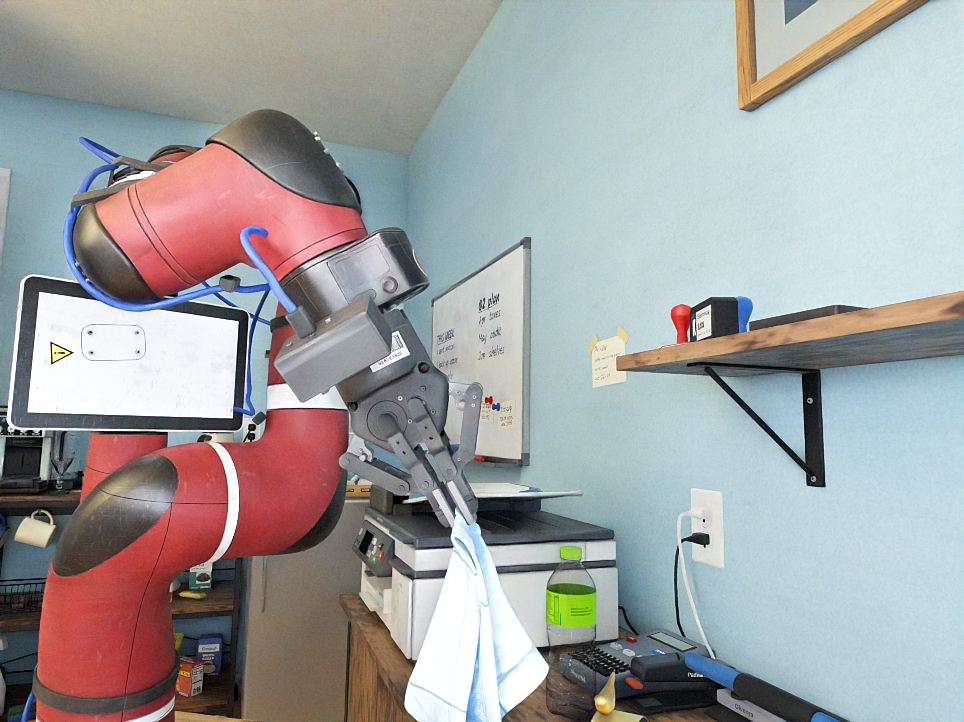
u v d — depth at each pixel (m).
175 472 0.673
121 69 2.453
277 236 0.464
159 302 0.492
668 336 1.138
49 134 2.644
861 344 0.607
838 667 0.785
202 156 0.467
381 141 3.027
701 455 1.039
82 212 0.482
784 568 0.870
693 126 1.105
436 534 1.022
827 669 0.799
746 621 0.929
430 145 2.778
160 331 0.770
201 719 0.894
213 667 2.480
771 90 0.914
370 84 2.530
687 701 0.842
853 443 0.783
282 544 0.764
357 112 2.755
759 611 0.907
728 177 1.016
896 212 0.747
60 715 0.663
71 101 2.685
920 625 0.695
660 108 1.199
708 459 1.023
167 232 0.457
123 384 0.735
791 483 0.867
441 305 2.434
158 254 0.460
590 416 1.377
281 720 2.232
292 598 2.285
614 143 1.347
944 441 0.682
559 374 1.523
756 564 0.917
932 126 0.713
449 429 2.255
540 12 1.747
